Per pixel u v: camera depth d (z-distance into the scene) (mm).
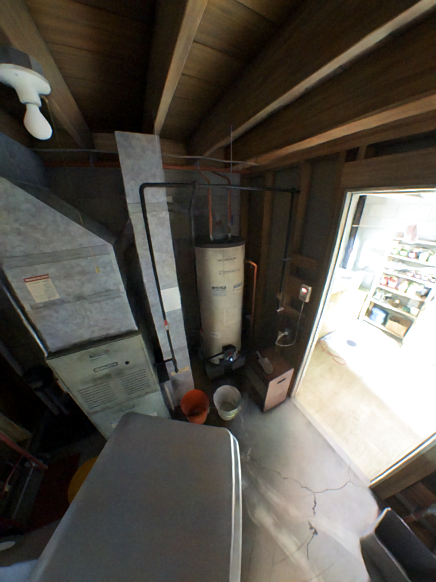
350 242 3003
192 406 1734
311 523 989
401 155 674
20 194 654
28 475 1101
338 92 699
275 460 1317
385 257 2455
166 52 423
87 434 1472
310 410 1675
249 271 2223
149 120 838
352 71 631
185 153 1517
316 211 1217
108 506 518
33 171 833
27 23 383
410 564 764
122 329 1077
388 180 738
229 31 508
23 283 748
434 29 421
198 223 1780
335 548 886
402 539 798
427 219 2131
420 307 2395
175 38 353
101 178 1270
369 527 897
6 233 665
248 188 1003
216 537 463
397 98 543
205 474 606
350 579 782
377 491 1064
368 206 2741
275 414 1660
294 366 1657
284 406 1729
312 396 1811
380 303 2646
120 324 1058
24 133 970
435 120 558
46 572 388
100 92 770
